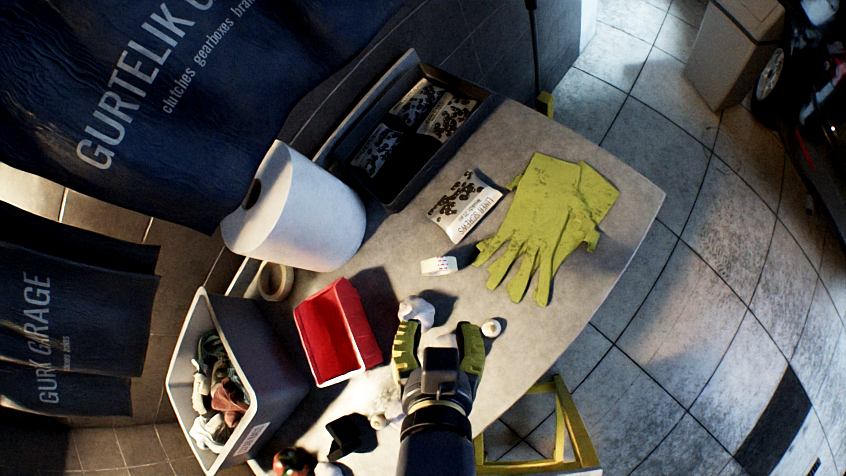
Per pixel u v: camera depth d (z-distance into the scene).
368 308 0.483
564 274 0.374
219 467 0.361
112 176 0.186
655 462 0.673
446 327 0.423
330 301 0.504
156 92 0.190
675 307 0.869
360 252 0.518
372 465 0.399
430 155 0.508
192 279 0.534
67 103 0.107
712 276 0.805
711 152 0.896
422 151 0.517
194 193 0.281
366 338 0.436
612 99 1.199
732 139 0.829
